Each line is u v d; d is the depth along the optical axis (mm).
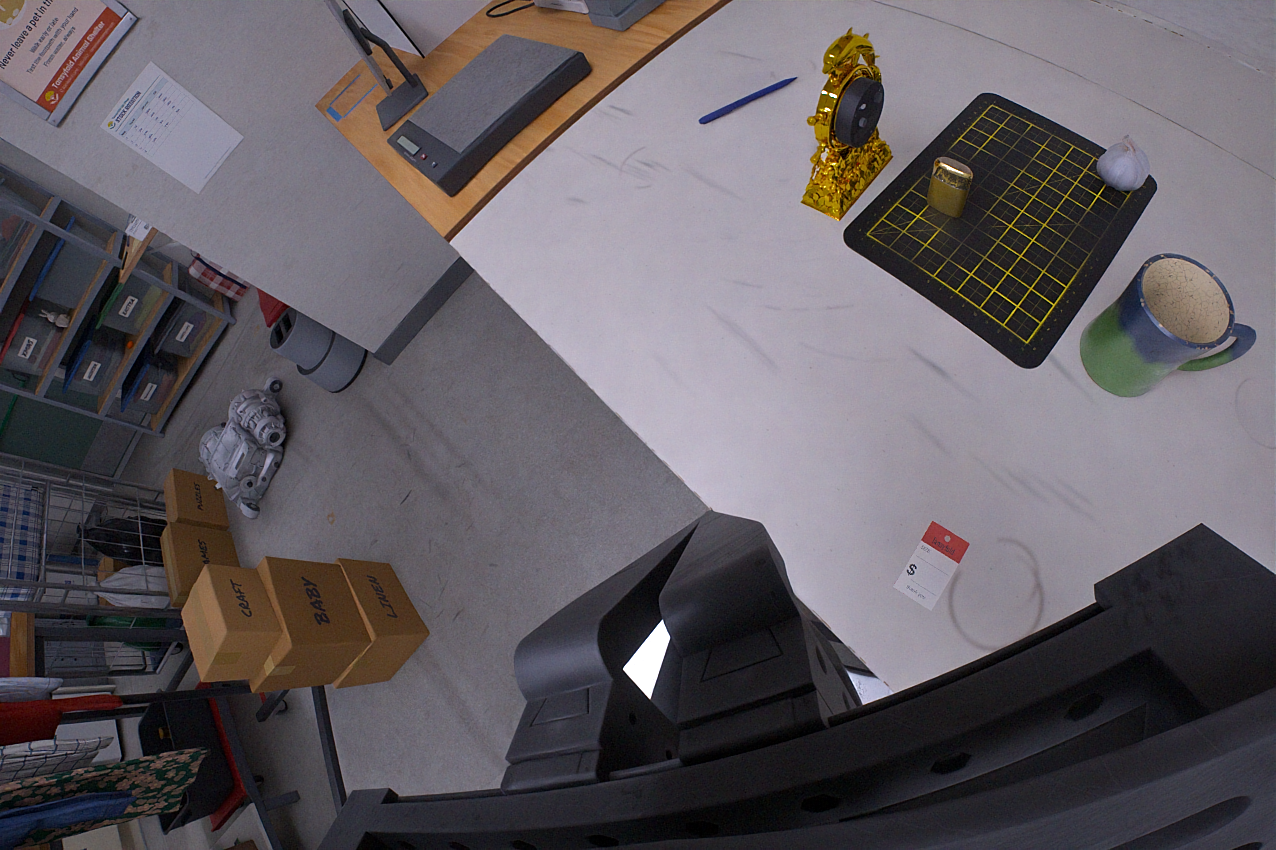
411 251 1651
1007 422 338
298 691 1609
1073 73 394
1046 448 322
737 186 486
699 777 50
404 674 1469
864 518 357
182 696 1112
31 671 940
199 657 903
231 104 932
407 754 1379
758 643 63
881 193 426
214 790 1343
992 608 306
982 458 338
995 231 378
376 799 74
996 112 409
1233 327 211
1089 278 337
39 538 1273
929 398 365
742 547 77
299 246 1337
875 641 328
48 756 616
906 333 385
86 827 714
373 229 1488
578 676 75
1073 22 349
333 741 1365
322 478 1872
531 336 1685
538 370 1630
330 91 1066
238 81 908
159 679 2006
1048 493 313
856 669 479
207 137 939
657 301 474
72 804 588
